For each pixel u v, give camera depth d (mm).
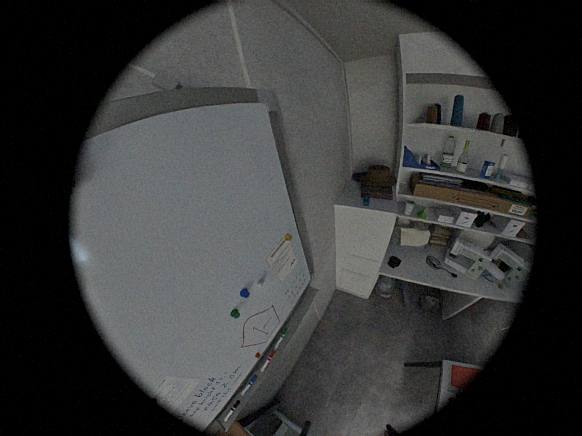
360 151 1262
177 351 187
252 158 327
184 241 218
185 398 167
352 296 1658
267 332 514
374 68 719
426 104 681
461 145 681
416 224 1170
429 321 1079
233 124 256
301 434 407
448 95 541
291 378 966
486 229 690
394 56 581
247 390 370
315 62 472
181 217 208
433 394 489
